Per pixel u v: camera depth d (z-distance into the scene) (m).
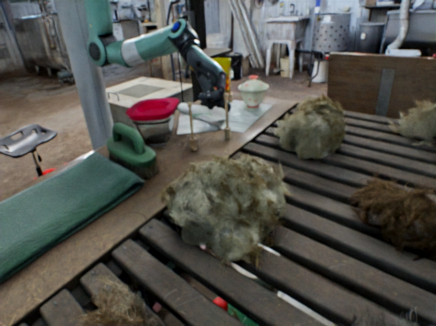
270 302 0.337
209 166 0.446
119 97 1.876
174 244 0.431
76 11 1.007
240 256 0.386
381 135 0.692
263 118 0.844
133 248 0.430
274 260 0.391
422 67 0.919
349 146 0.656
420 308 0.316
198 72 0.798
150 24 4.790
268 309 0.330
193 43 0.792
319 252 0.397
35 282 0.387
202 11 1.646
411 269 0.360
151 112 0.670
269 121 0.820
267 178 0.457
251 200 0.414
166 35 0.850
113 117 1.868
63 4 0.986
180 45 0.810
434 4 3.222
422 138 0.644
